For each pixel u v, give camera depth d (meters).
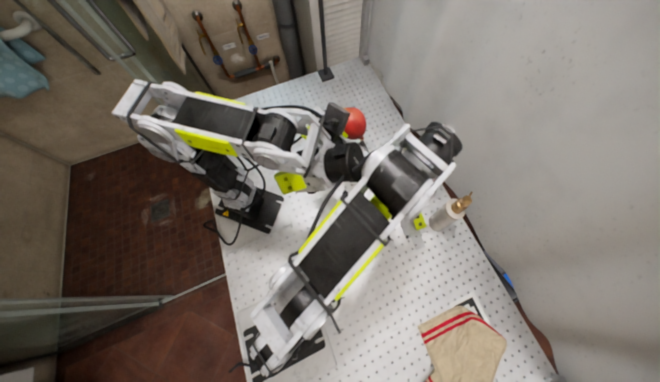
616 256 0.414
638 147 0.332
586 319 0.496
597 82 0.355
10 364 1.044
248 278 0.697
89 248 1.437
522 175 0.525
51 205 1.447
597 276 0.456
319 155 0.363
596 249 0.439
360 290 0.685
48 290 1.288
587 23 0.341
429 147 0.319
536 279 0.602
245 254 0.723
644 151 0.327
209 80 1.562
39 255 1.301
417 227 0.408
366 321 0.655
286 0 1.255
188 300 1.326
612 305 0.440
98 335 1.250
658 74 0.294
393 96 0.950
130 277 1.376
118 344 1.245
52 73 1.194
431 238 0.745
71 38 1.115
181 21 1.236
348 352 0.627
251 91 1.766
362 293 0.682
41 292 1.255
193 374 1.197
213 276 1.375
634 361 0.450
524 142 0.499
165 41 0.881
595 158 0.384
